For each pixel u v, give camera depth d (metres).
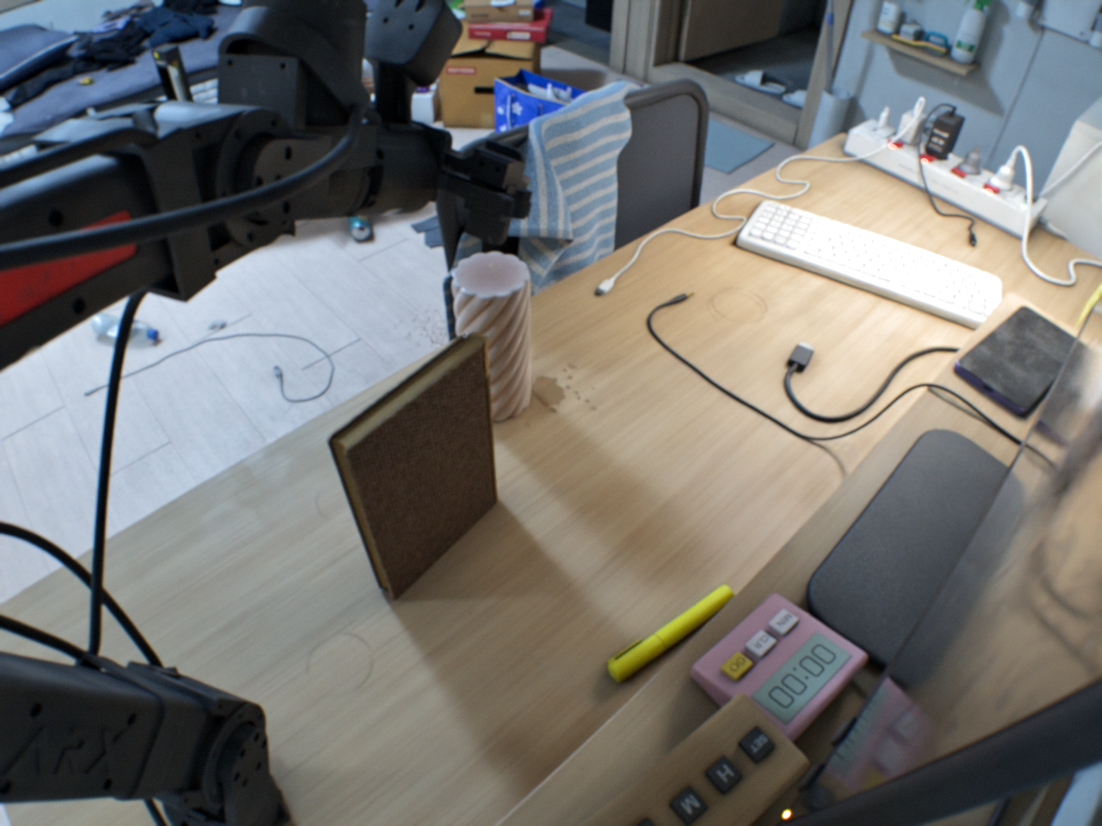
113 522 1.409
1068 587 0.149
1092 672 0.108
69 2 2.936
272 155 0.270
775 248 0.855
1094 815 0.295
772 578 0.437
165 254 0.240
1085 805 0.311
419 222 2.223
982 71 2.025
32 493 1.450
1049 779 0.116
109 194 0.208
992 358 0.578
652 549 0.572
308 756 0.448
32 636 0.273
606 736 0.367
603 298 0.799
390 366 1.762
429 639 0.512
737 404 0.688
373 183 0.374
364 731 0.463
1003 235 0.940
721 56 3.440
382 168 0.368
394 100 0.381
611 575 0.554
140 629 0.505
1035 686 0.127
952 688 0.178
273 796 0.409
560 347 0.740
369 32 0.366
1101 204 0.917
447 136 0.400
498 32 2.611
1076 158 0.914
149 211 0.227
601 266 0.843
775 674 0.366
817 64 2.449
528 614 0.529
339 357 1.781
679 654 0.401
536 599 0.538
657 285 0.819
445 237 0.752
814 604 0.411
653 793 0.290
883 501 0.464
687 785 0.292
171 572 0.541
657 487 0.616
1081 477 0.203
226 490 0.600
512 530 0.582
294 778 0.437
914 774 0.155
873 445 0.655
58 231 0.192
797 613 0.397
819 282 0.835
